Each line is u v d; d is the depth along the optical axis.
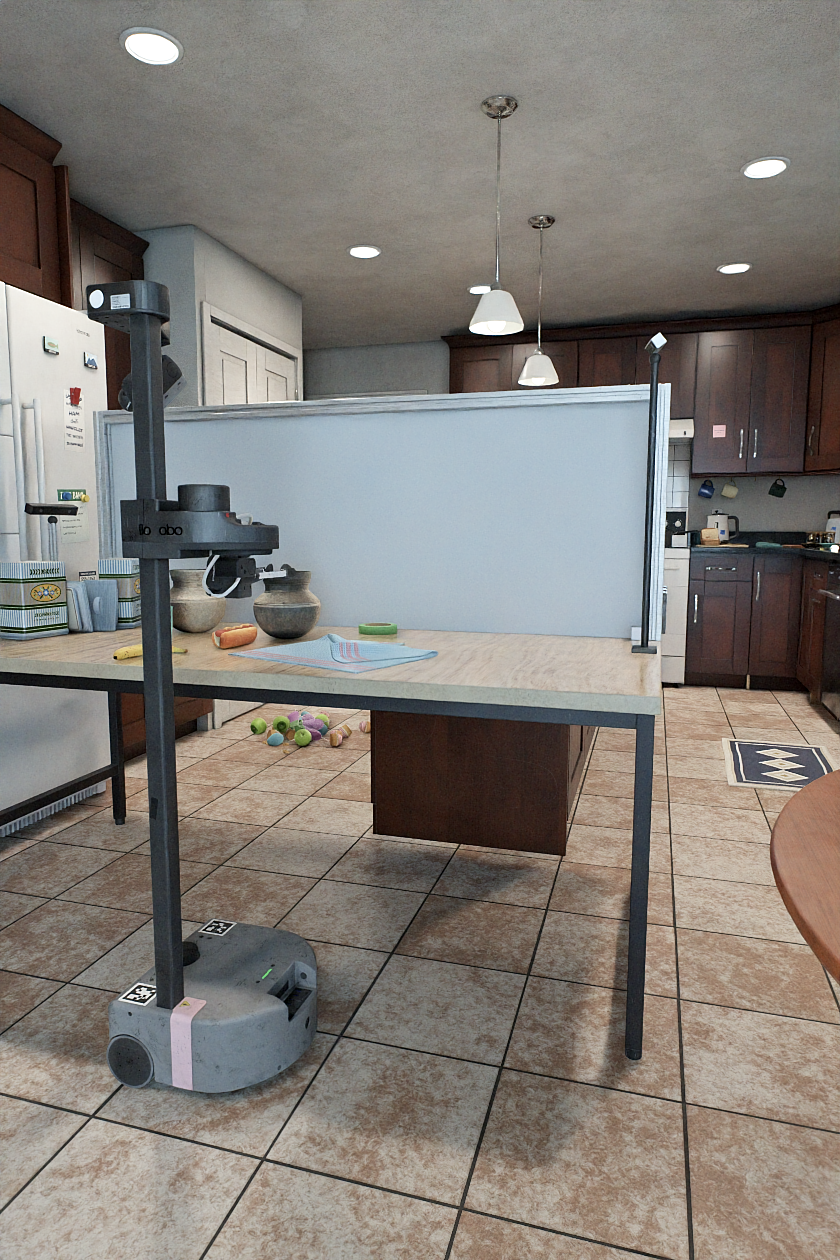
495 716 1.531
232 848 2.540
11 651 1.938
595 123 2.793
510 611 2.299
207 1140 1.325
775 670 4.998
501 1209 1.191
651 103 2.661
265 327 4.440
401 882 2.298
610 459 2.171
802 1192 1.224
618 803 2.970
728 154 3.020
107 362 3.604
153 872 1.399
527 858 2.468
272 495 2.475
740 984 1.785
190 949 1.593
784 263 4.245
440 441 2.302
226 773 3.324
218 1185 1.234
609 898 2.201
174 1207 1.194
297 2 2.157
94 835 2.645
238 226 3.748
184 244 3.750
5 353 2.421
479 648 2.007
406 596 2.386
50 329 2.595
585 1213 1.185
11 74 2.501
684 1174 1.258
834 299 4.901
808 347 5.013
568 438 2.197
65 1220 1.170
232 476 2.507
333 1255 1.115
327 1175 1.255
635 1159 1.287
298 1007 1.511
